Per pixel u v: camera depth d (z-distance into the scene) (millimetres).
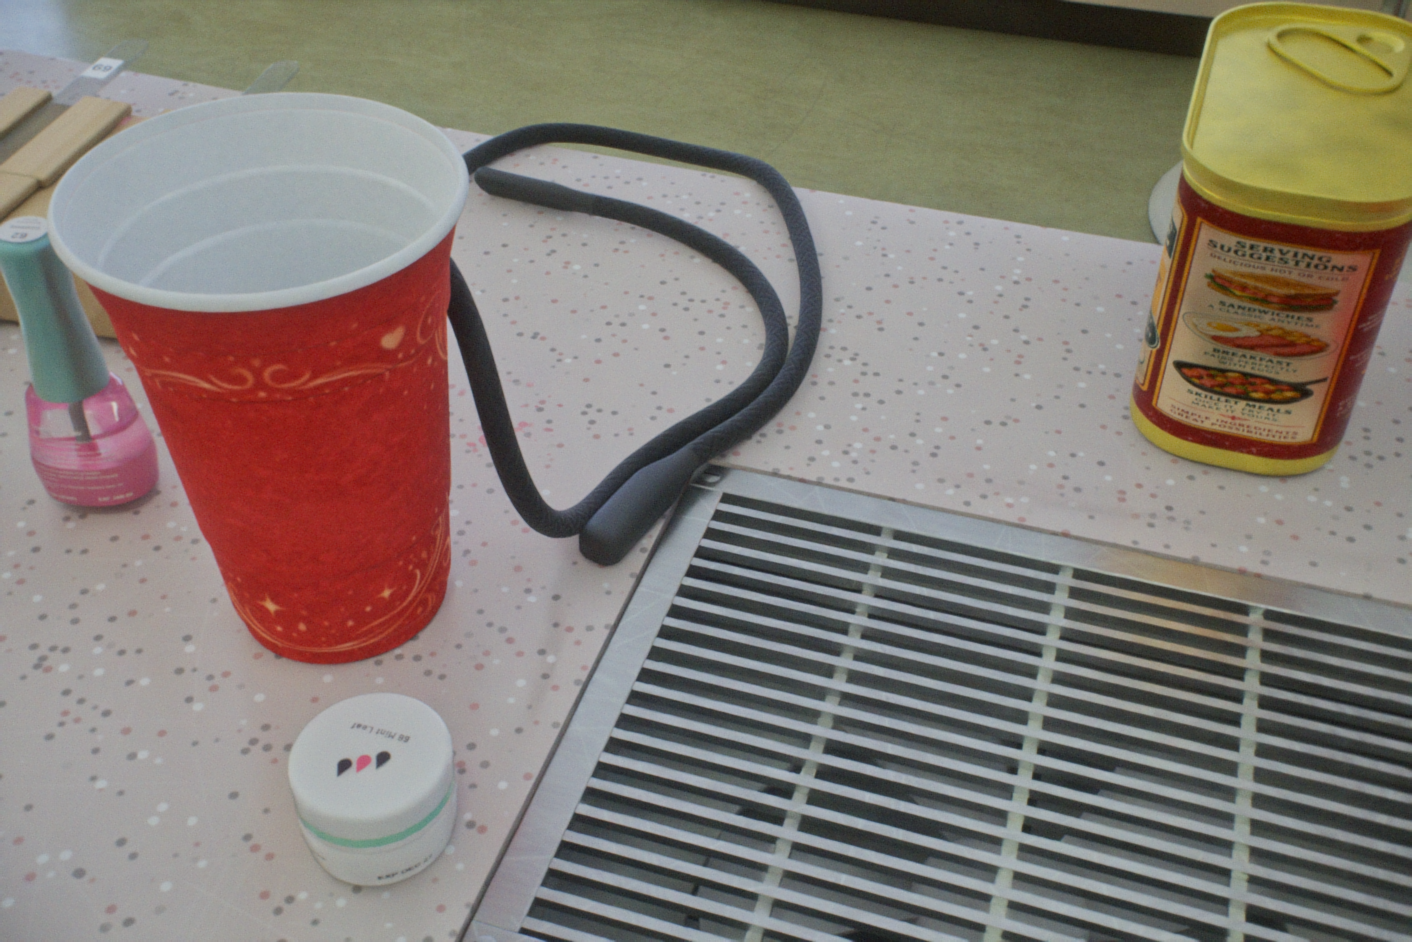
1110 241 512
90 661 373
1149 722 364
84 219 325
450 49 2274
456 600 388
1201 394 414
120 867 330
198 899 324
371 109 348
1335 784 349
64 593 390
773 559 400
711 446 421
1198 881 329
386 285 304
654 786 431
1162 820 341
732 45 2291
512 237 513
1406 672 396
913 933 319
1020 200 1972
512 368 460
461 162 327
